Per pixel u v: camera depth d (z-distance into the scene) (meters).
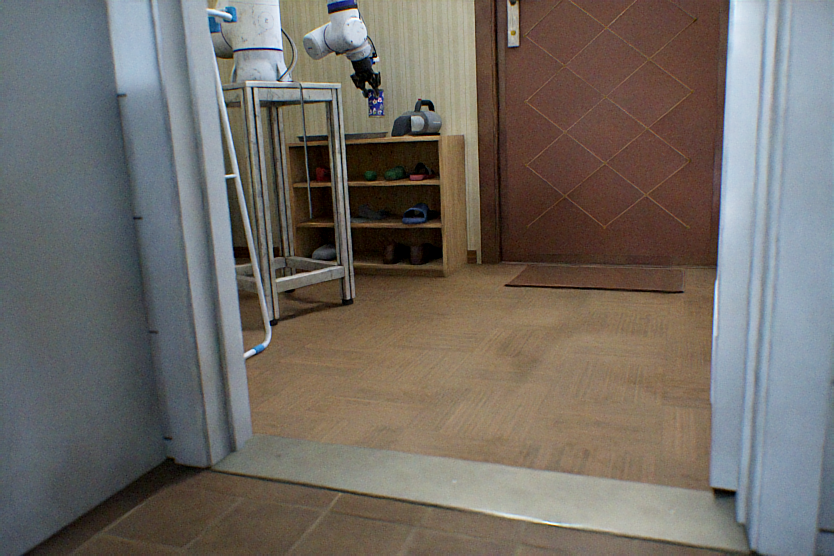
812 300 0.820
